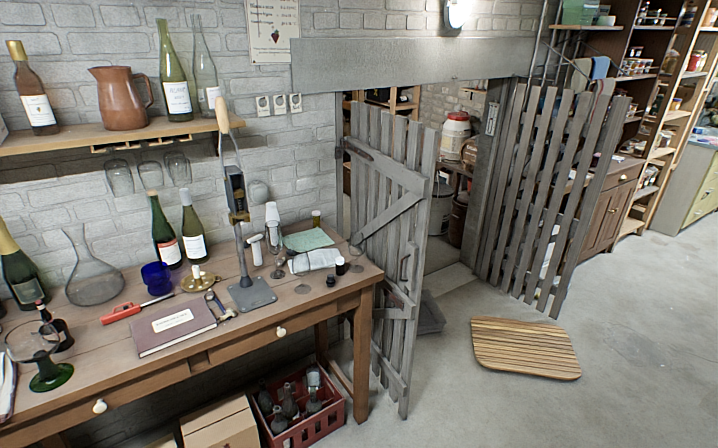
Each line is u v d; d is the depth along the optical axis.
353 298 1.482
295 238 1.660
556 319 2.521
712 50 2.875
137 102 1.144
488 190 2.673
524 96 2.251
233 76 1.403
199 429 1.549
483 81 4.114
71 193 1.267
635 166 2.841
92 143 1.074
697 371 2.204
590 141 2.045
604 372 2.185
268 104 1.499
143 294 1.313
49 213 1.257
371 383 2.088
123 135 1.107
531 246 2.501
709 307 2.713
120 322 1.191
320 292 1.342
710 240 3.574
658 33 2.658
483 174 2.734
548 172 2.270
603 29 2.187
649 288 2.897
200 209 1.533
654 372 2.192
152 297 1.300
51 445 1.442
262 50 1.417
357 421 1.868
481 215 2.847
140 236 1.445
